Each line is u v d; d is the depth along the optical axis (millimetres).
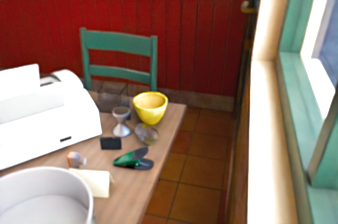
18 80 568
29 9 2278
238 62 2105
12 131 679
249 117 630
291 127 474
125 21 2145
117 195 653
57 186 631
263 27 767
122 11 2110
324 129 328
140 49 1304
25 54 2513
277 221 369
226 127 2154
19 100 623
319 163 332
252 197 401
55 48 2409
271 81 705
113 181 689
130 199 644
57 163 739
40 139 730
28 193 627
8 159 704
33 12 2284
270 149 489
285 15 706
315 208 325
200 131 2108
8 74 538
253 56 813
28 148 722
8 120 680
